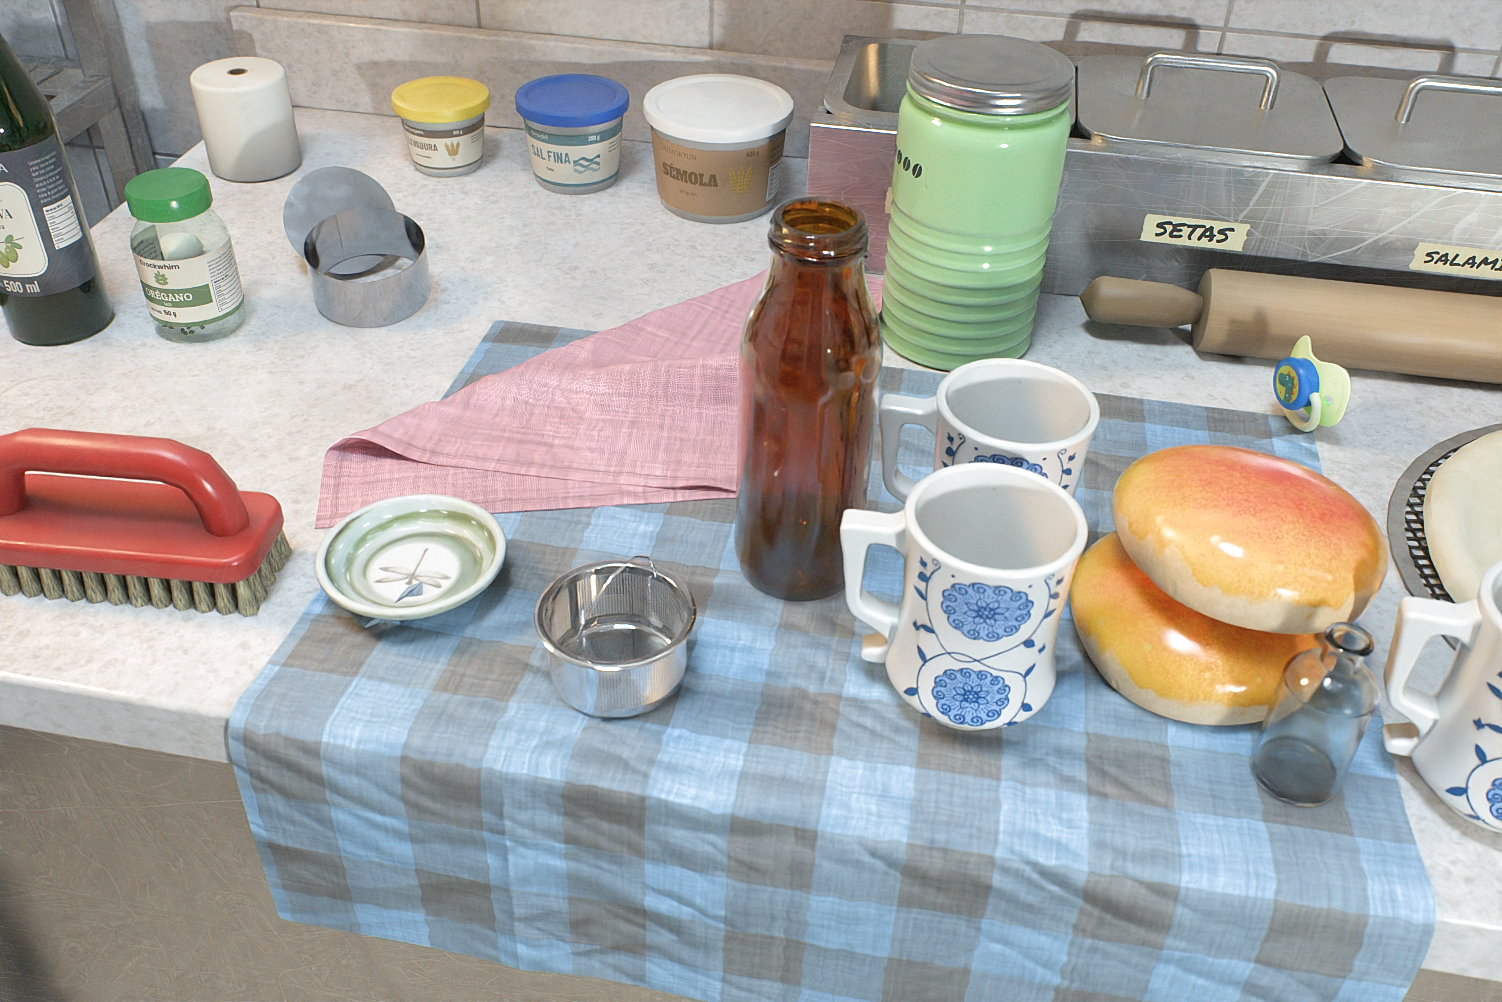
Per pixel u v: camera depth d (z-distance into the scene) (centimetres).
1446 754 59.1
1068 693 66.1
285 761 63.7
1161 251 93.8
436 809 63.6
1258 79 99.8
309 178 95.8
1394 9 101.1
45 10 122.0
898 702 65.3
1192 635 63.0
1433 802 61.5
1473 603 56.9
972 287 84.7
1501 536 75.5
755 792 60.8
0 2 122.4
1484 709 56.8
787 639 68.6
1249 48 104.7
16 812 80.1
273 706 63.9
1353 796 61.5
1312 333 87.5
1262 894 57.5
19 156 81.0
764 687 65.9
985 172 79.9
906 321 88.2
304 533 74.4
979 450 64.4
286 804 65.6
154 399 84.2
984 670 60.0
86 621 68.5
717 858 61.7
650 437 81.6
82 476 77.9
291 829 66.8
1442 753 59.4
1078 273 96.0
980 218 81.7
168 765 74.3
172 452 66.0
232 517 67.8
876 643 64.9
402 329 91.4
